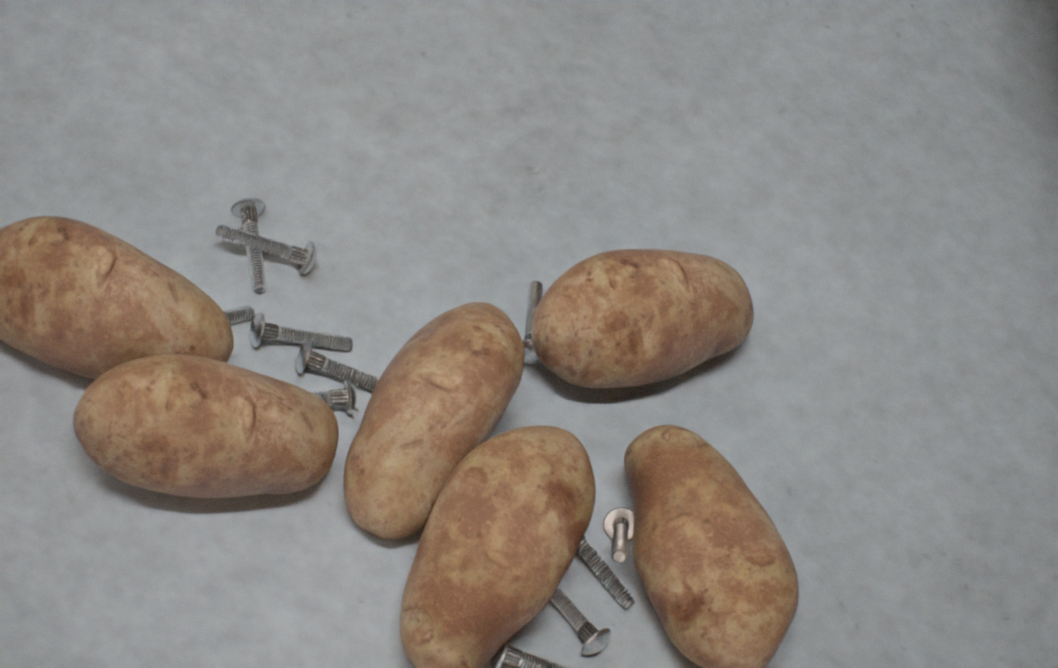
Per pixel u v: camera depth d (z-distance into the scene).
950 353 1.181
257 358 1.080
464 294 1.128
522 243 1.152
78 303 1.012
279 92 1.164
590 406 1.111
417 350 1.041
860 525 1.113
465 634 0.989
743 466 1.115
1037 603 1.114
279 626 1.012
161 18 1.171
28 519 1.010
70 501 1.019
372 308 1.110
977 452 1.153
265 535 1.034
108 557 1.010
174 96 1.147
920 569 1.108
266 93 1.162
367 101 1.175
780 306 1.170
